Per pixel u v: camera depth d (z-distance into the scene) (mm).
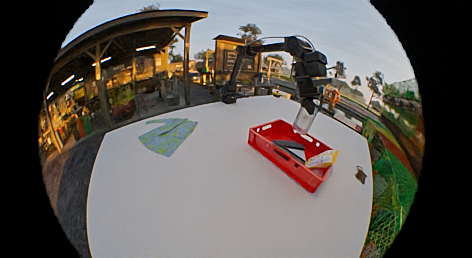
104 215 174
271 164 460
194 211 286
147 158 436
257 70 3020
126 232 170
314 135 677
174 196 317
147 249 155
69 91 1792
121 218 199
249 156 497
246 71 2723
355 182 333
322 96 4053
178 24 2163
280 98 1403
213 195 338
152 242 178
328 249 150
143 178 349
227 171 424
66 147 1161
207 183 374
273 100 1276
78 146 1413
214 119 771
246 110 937
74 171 831
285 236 223
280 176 408
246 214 289
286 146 527
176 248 184
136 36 3817
